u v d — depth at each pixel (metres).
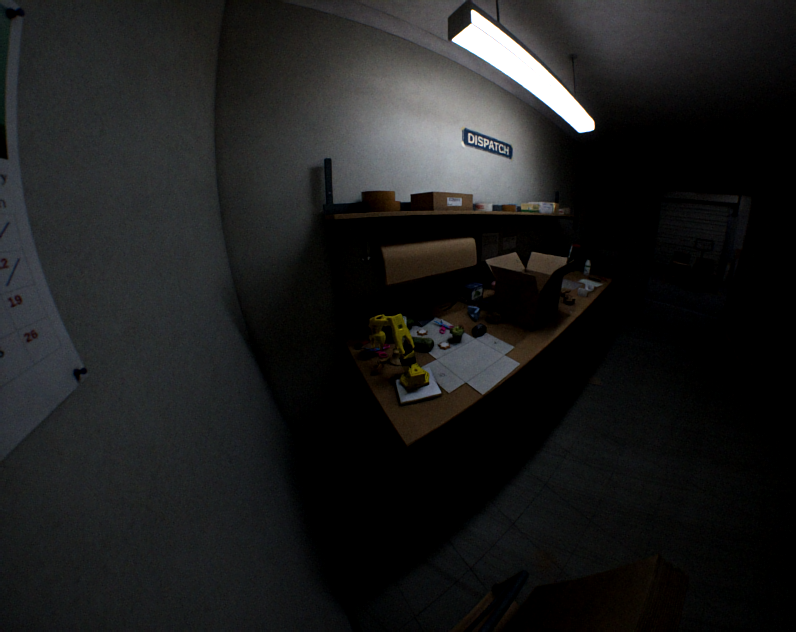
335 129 0.881
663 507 0.596
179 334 0.316
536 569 0.516
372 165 1.034
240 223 0.737
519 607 0.371
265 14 0.538
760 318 1.639
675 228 4.930
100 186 0.146
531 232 2.073
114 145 0.161
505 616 0.349
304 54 0.694
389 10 0.757
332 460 1.065
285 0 0.553
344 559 0.565
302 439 1.064
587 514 0.695
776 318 1.403
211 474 0.250
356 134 0.945
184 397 0.272
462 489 0.933
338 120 0.877
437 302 1.460
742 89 0.692
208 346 0.432
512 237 1.879
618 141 2.320
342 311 1.042
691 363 1.562
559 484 0.887
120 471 0.097
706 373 1.377
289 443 0.866
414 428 0.562
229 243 0.724
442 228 1.391
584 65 1.067
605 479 0.845
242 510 0.277
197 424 0.279
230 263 0.739
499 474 1.004
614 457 0.958
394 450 1.023
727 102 0.876
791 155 1.043
